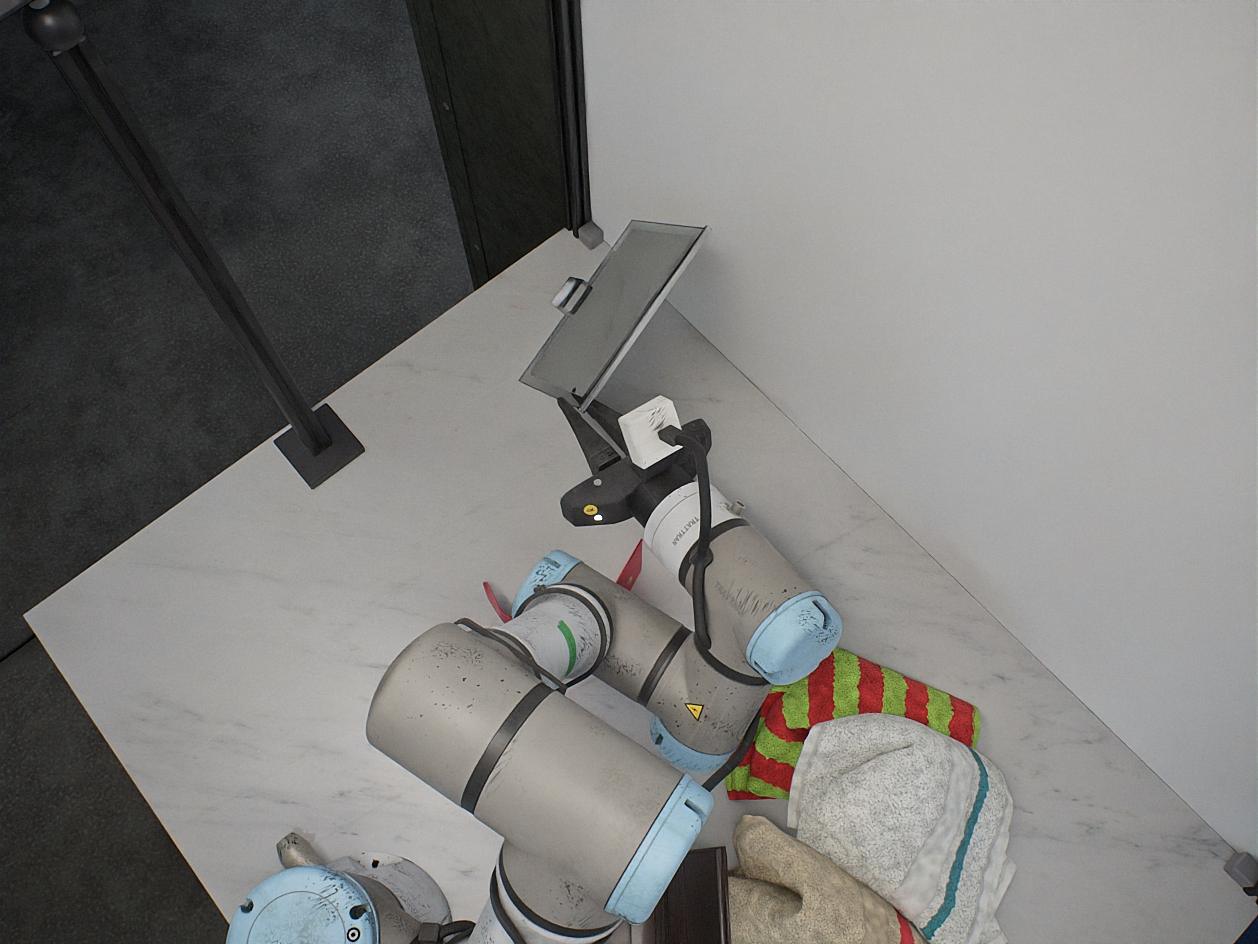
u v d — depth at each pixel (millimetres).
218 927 1625
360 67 2287
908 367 791
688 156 850
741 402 1020
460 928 678
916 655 924
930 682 915
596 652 715
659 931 836
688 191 886
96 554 1859
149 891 1645
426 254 2100
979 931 820
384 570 955
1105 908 845
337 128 2223
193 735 899
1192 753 818
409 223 2129
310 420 936
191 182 2170
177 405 1972
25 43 2317
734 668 696
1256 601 648
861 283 770
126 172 631
